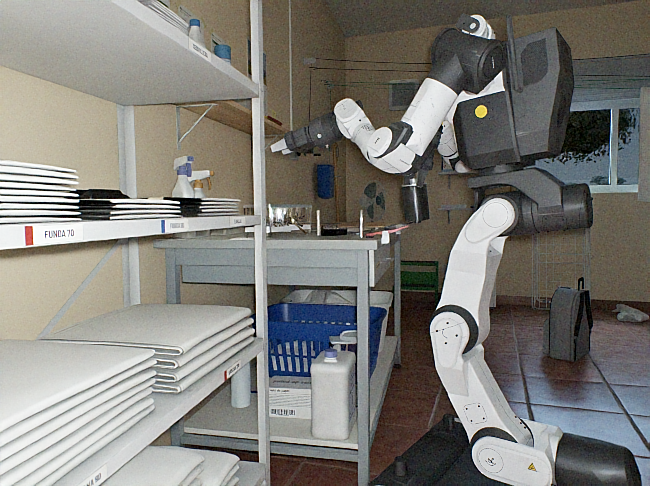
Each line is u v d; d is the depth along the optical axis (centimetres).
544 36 117.4
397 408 234.1
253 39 138.5
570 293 305.3
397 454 190.4
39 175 66.9
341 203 500.0
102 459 74.1
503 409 138.1
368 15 456.8
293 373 216.1
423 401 242.2
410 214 149.3
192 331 108.9
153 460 104.8
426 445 157.8
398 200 508.0
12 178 61.8
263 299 139.7
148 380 89.5
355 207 523.1
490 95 122.8
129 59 102.9
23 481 62.1
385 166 124.0
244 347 133.5
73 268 130.1
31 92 116.4
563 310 301.2
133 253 151.3
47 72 112.0
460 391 139.0
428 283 479.4
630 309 432.0
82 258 133.4
